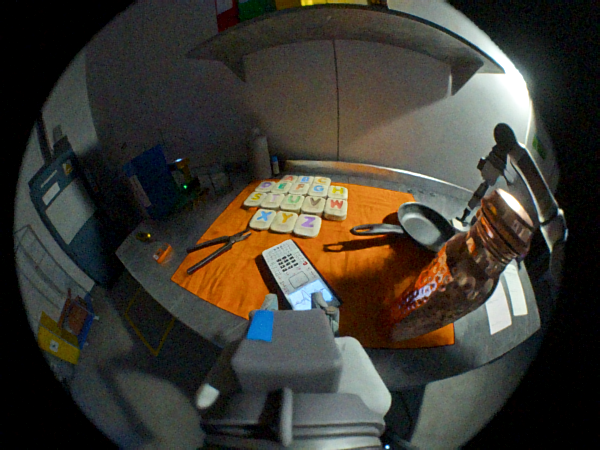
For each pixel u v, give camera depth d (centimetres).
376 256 31.8
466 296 6.0
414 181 50.9
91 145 78.8
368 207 44.6
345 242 35.9
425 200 45.1
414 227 35.8
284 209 44.9
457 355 11.0
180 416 36.9
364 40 21.3
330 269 31.3
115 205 157.1
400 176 52.4
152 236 46.7
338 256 33.3
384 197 47.9
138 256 39.4
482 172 16.3
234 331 23.5
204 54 24.1
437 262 9.9
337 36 22.2
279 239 39.0
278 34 22.0
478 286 5.2
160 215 53.2
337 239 36.9
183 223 49.6
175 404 44.3
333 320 11.1
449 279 7.8
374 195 49.0
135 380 46.4
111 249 125.2
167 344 83.5
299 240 38.0
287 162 65.6
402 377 13.3
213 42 18.7
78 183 60.8
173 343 85.3
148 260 37.7
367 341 19.8
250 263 34.5
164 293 29.2
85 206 78.3
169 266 35.5
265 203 48.1
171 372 65.6
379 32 13.9
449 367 10.3
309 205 44.6
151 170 46.5
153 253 39.8
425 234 33.3
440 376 10.0
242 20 13.3
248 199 51.1
